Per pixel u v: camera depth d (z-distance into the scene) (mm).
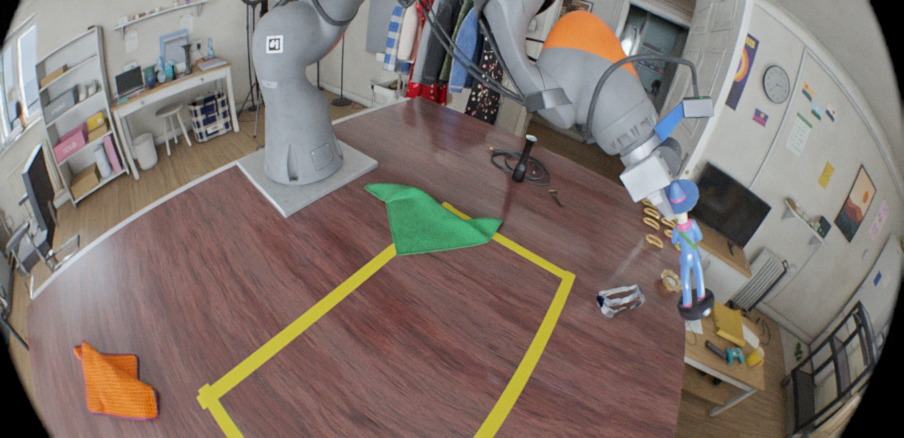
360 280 526
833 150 655
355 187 750
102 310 256
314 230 604
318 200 684
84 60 788
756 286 1286
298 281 493
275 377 337
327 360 386
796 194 1049
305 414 305
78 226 971
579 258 664
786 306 1222
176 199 569
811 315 944
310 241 577
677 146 301
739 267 1296
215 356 325
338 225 631
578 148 3415
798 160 977
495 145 1084
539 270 617
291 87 562
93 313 234
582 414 353
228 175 692
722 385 869
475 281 570
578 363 437
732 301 1472
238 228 556
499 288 564
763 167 1230
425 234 650
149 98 1486
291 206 625
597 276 621
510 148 1086
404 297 514
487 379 405
